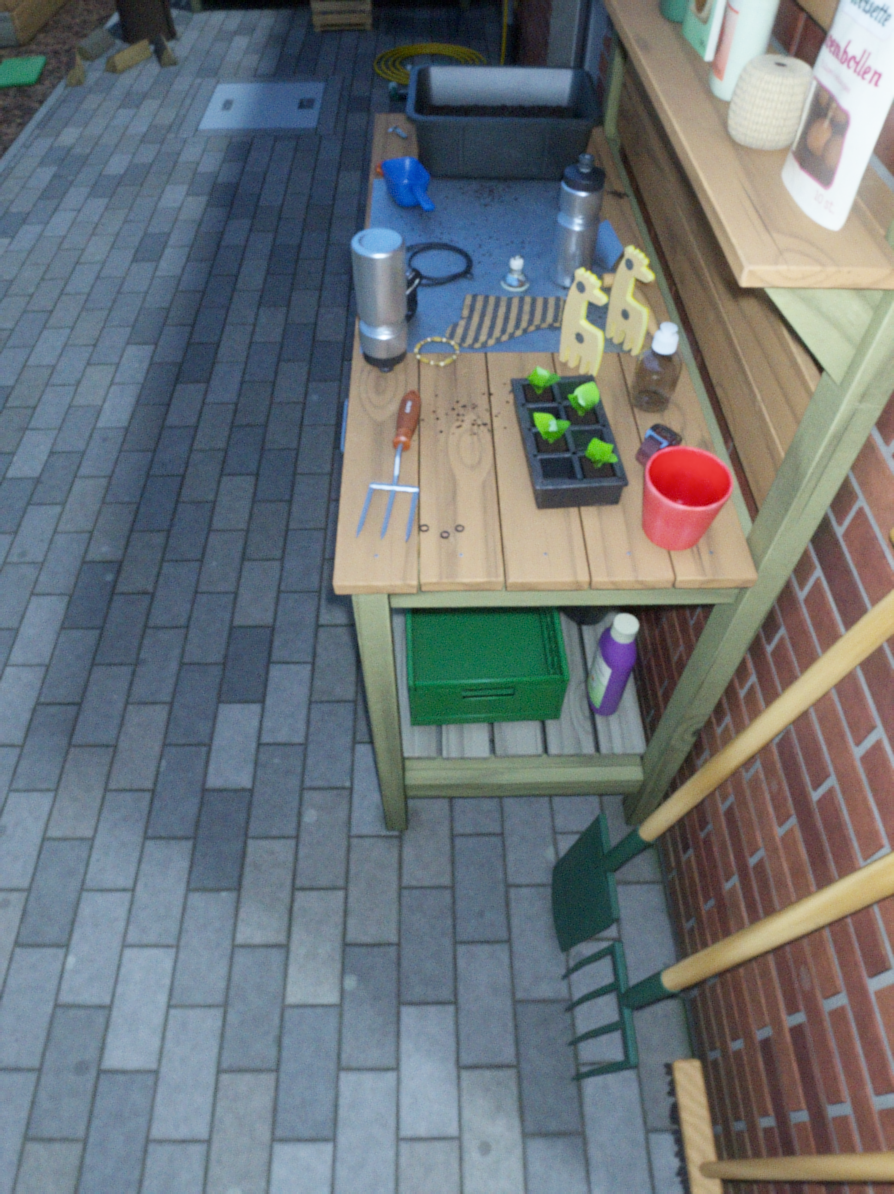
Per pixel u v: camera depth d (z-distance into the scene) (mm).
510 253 1425
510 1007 1461
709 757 1357
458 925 1552
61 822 1668
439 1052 1414
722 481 957
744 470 1182
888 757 812
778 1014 1064
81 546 2142
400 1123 1346
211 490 2275
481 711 1528
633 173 1779
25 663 1913
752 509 1154
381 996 1471
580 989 1481
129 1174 1290
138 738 1792
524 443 1090
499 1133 1337
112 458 2355
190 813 1685
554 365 1236
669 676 1568
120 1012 1445
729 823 1255
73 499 2249
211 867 1615
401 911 1569
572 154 1551
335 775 1744
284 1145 1322
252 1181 1289
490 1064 1405
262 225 3206
